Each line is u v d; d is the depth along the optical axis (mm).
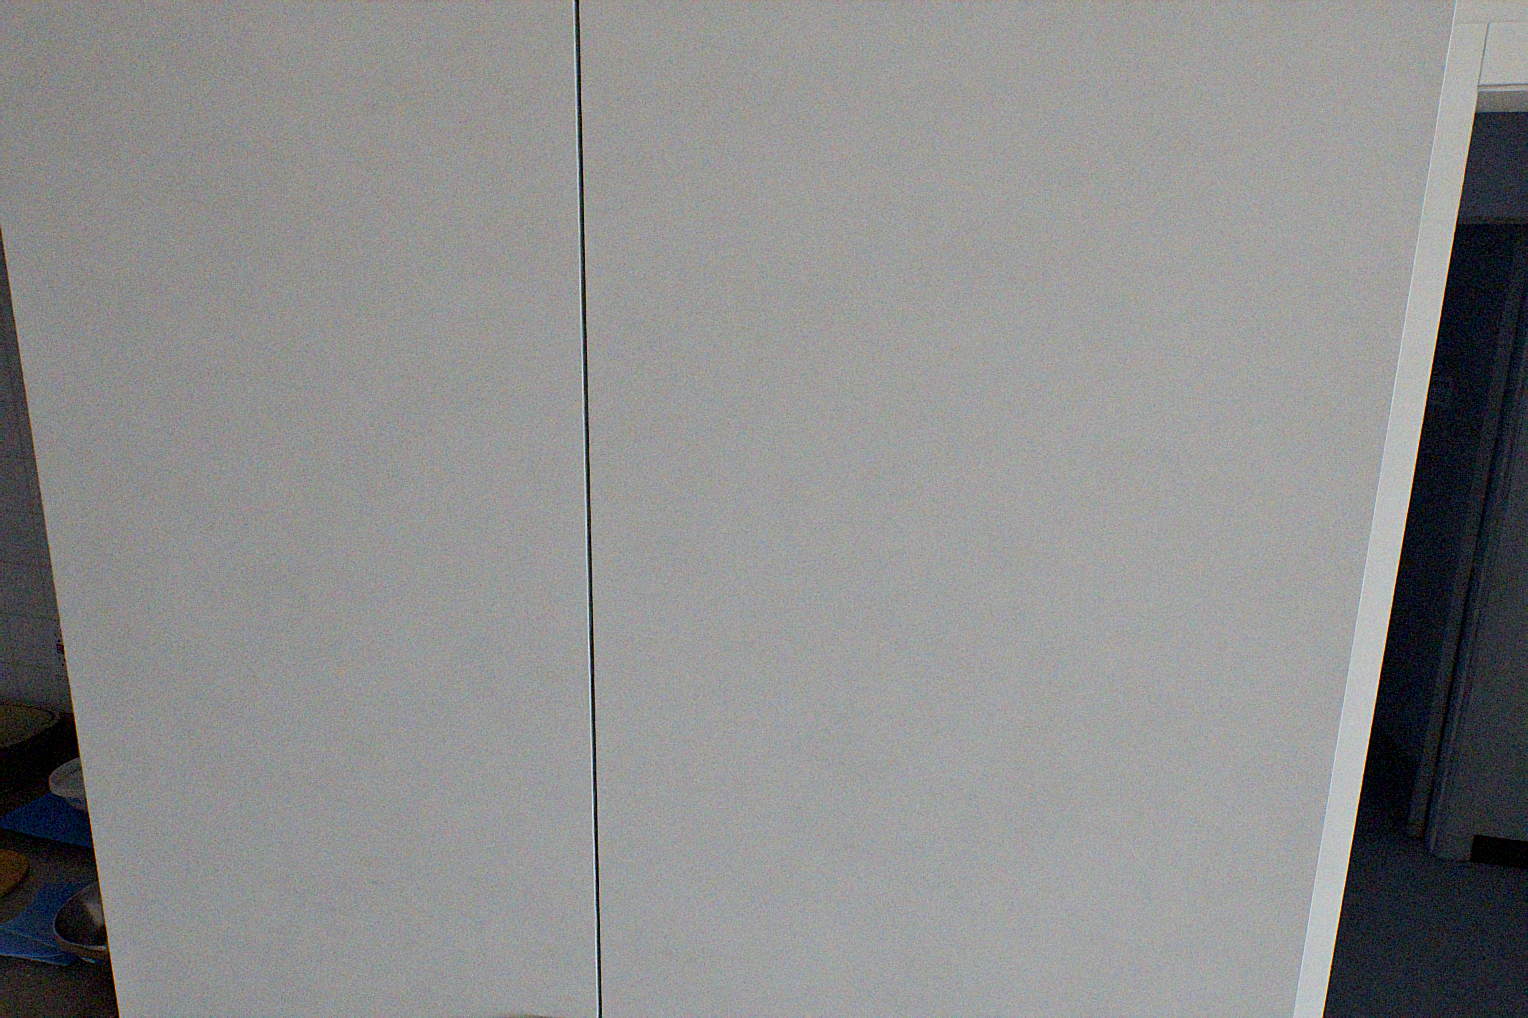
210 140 863
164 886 1073
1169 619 745
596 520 848
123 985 1123
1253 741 749
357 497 904
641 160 772
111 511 980
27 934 1393
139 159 886
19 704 1929
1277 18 646
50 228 926
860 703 823
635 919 926
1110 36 672
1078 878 807
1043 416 737
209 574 966
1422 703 3409
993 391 742
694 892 904
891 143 722
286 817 1008
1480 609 3160
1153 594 744
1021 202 709
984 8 688
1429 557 3429
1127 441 725
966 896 836
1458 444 3276
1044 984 835
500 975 982
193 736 1016
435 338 850
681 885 905
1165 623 746
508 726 916
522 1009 984
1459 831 3295
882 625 803
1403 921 2986
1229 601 731
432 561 898
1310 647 724
